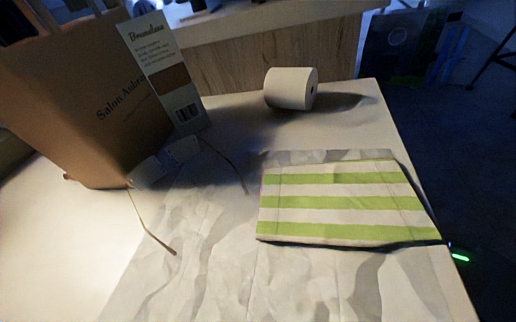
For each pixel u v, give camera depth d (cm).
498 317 54.4
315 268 20.0
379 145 28.7
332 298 18.1
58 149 29.1
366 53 157.6
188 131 41.1
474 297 58.0
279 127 36.6
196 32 41.7
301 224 22.3
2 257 30.4
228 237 24.3
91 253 27.2
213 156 35.2
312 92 36.4
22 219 35.4
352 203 22.7
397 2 296.1
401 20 139.2
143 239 26.8
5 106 24.1
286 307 18.4
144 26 28.8
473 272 61.7
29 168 47.5
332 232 20.9
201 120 41.1
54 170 44.3
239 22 38.8
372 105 35.0
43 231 32.2
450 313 15.8
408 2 254.6
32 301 24.4
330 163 27.2
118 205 32.3
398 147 27.7
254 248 22.7
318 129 33.9
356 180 24.6
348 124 33.1
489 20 178.6
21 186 42.8
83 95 26.3
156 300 21.3
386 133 29.9
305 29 37.5
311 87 35.3
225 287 20.6
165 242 25.8
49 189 39.7
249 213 25.9
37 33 141.7
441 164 105.9
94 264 26.0
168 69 33.1
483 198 90.1
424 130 123.7
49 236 31.1
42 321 22.5
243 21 38.6
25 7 29.8
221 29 40.4
